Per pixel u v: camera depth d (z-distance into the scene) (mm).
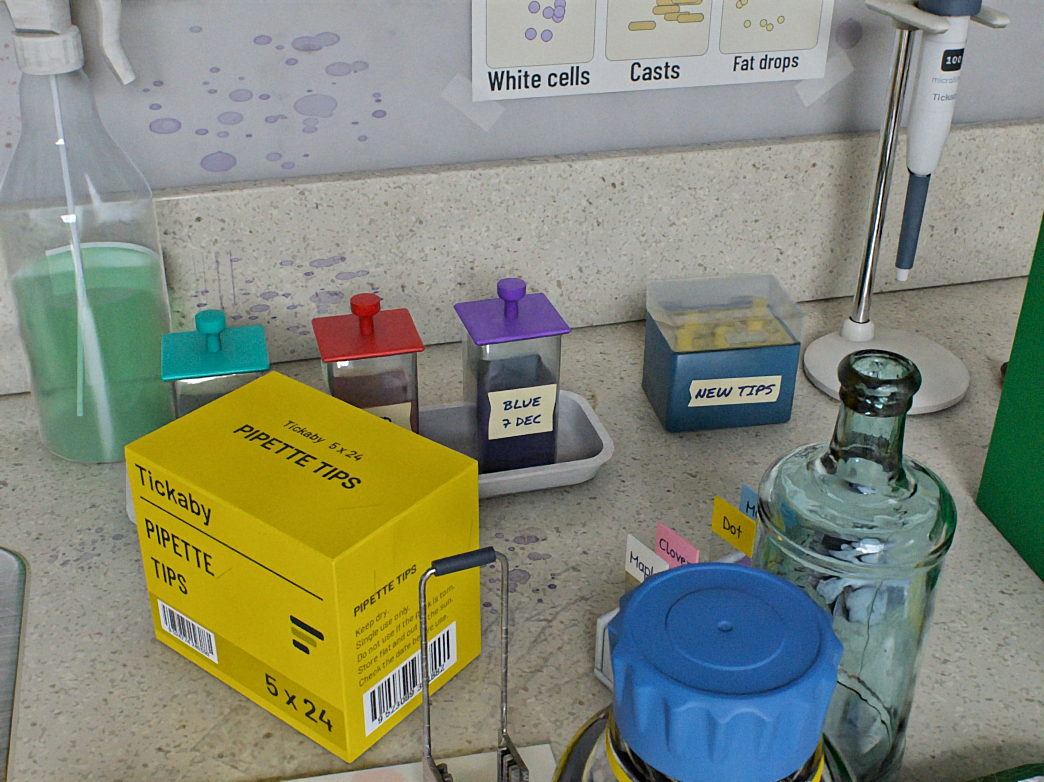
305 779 523
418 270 834
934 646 607
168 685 576
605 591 640
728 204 874
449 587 554
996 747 550
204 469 532
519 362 682
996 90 912
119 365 706
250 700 569
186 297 799
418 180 803
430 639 555
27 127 657
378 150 807
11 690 568
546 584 644
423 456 544
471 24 783
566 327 678
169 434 556
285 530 496
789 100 870
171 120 762
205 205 773
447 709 566
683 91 845
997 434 681
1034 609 632
